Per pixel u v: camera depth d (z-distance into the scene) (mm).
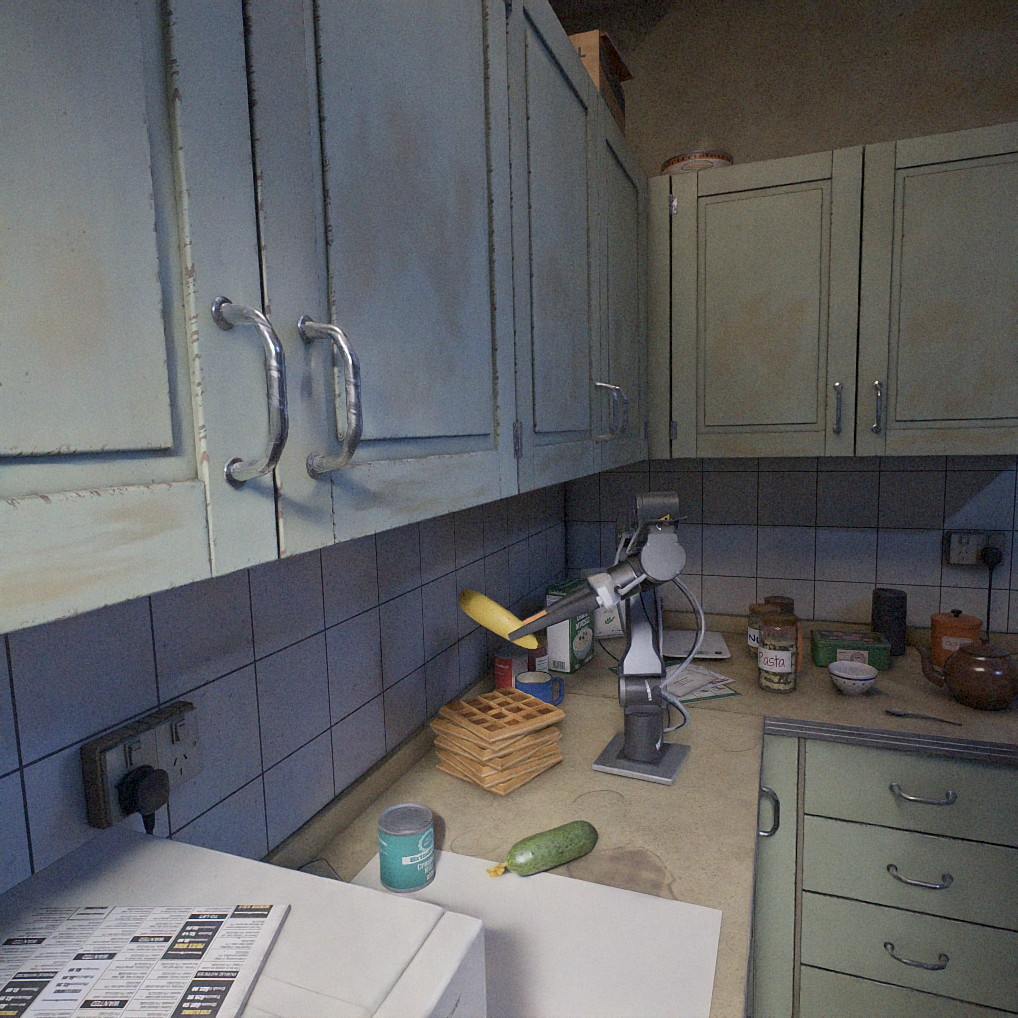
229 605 871
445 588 1433
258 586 919
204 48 408
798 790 1492
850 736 1411
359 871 985
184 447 407
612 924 864
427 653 1364
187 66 397
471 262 764
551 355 1031
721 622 2063
